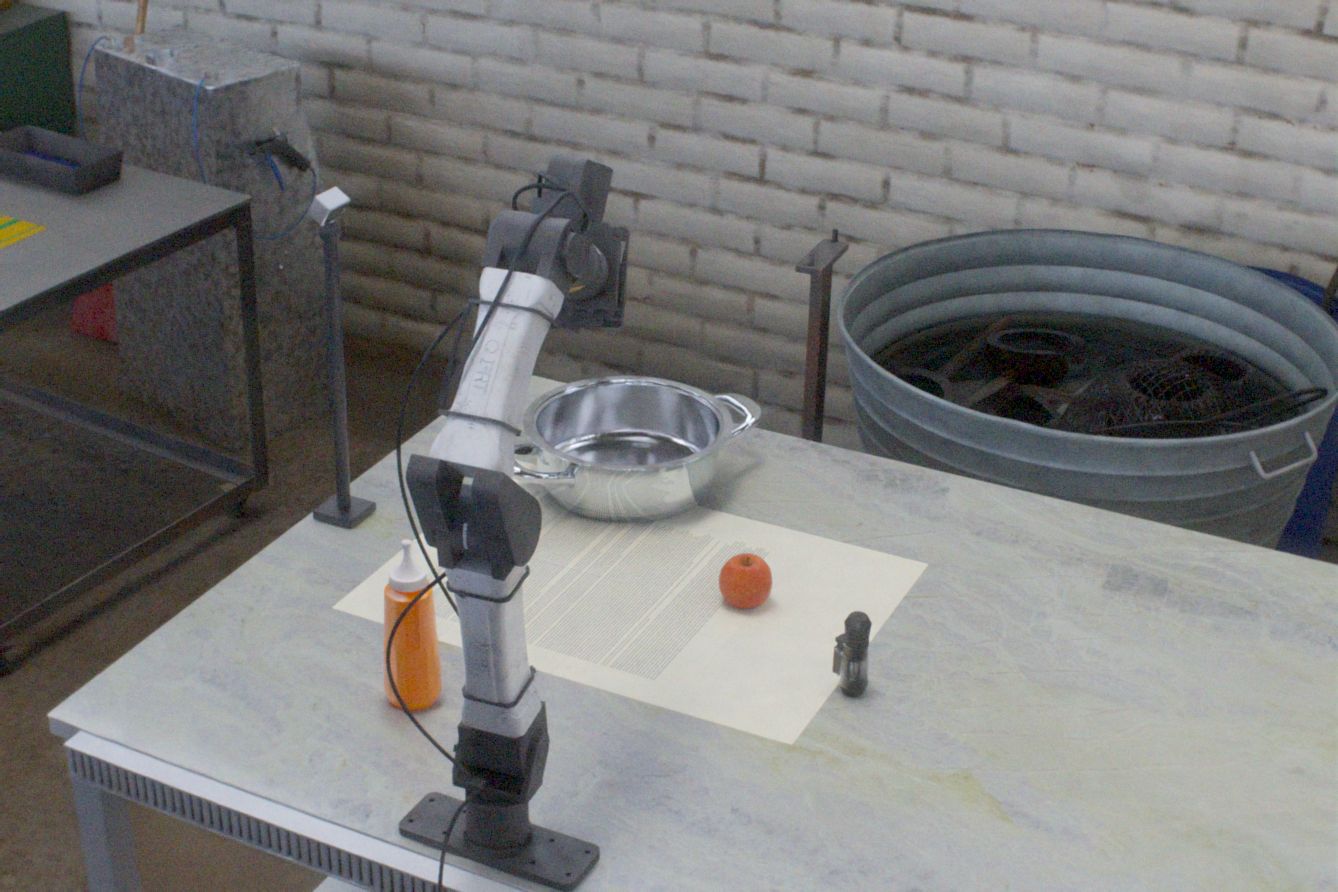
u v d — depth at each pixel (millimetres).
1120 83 3911
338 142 4838
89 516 4223
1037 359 3323
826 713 2275
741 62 4272
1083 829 2096
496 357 1811
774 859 2044
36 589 3958
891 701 2299
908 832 2087
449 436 1801
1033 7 3926
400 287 4926
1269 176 3841
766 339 4511
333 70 4764
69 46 5124
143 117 4318
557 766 2174
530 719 1980
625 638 2400
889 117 4166
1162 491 2878
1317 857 2054
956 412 2891
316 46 4753
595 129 4494
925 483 2759
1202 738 2244
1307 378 3262
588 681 2318
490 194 4694
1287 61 3736
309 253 4458
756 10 4201
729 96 4316
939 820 2106
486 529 1815
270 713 2241
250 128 4221
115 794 2172
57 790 3387
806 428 3377
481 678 1938
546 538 2601
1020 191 4100
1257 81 3777
